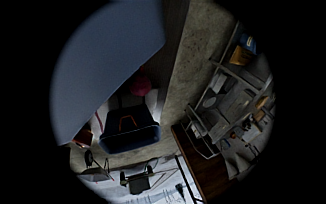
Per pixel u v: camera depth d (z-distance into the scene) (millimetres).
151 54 84
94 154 2255
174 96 1764
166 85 414
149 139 410
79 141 334
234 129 1231
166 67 357
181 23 271
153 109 488
